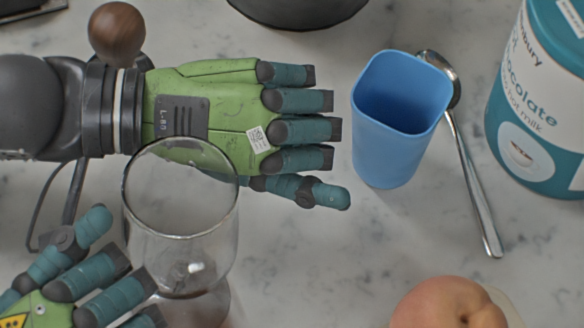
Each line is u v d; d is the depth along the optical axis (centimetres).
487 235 100.7
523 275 99.6
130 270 80.1
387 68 98.1
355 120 95.6
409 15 110.7
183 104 89.6
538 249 100.7
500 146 102.4
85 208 100.0
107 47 98.1
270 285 97.9
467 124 105.8
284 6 105.9
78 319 73.1
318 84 106.8
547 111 94.4
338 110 105.7
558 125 94.8
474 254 100.2
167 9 109.4
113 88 89.9
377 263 99.3
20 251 97.9
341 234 100.3
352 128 97.6
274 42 108.5
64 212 92.8
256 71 88.8
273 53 107.9
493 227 101.1
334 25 109.6
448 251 100.2
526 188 103.3
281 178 91.0
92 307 73.9
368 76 97.0
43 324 72.7
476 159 104.3
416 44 109.3
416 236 100.6
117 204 100.3
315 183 90.8
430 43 109.5
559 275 99.7
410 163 97.9
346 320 96.9
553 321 97.8
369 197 102.0
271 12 107.1
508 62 97.3
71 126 90.3
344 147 104.0
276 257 99.0
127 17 98.3
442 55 108.9
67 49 106.9
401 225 101.0
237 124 88.4
